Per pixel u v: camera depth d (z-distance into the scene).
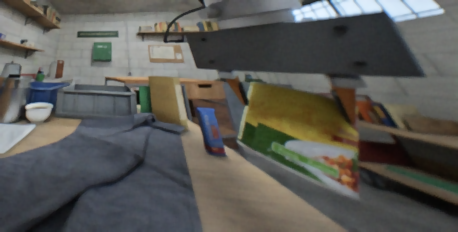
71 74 2.790
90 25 3.179
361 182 1.172
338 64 0.123
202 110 0.346
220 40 0.183
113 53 2.837
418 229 0.820
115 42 2.926
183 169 0.261
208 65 0.194
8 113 0.453
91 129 0.418
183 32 2.593
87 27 3.170
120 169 0.238
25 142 0.340
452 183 0.984
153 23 2.974
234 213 0.184
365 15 0.113
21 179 0.226
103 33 3.029
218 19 0.179
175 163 0.278
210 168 0.268
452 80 1.086
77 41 3.066
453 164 1.088
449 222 0.866
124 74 2.642
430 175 1.059
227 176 0.249
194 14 2.920
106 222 0.166
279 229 0.166
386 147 1.214
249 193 0.215
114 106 0.517
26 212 0.171
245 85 1.964
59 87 0.648
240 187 0.226
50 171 0.245
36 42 2.274
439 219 0.882
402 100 1.278
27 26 2.045
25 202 0.188
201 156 0.305
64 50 3.024
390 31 0.107
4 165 0.257
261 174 0.256
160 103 0.520
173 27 2.620
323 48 0.128
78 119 0.503
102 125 0.448
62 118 0.508
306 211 0.189
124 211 0.180
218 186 0.226
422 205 0.976
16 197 0.195
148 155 0.301
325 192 1.060
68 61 2.910
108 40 2.967
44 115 0.454
